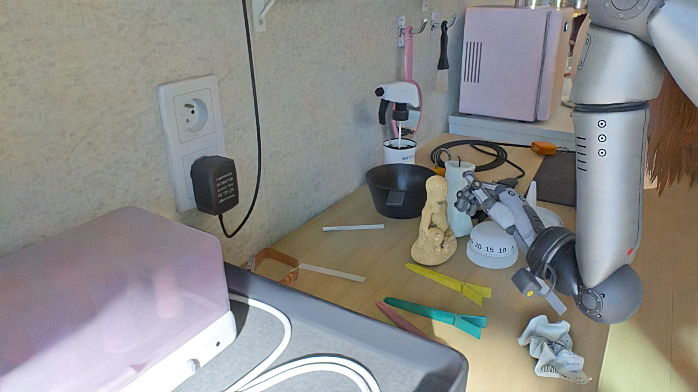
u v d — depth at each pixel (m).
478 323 0.550
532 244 0.547
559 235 0.531
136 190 0.529
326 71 0.789
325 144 0.830
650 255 2.126
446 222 0.683
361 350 0.441
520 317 0.570
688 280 1.938
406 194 0.772
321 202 0.857
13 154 0.411
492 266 0.665
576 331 0.544
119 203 0.513
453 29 1.218
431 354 0.405
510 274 0.654
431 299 0.606
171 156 0.551
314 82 0.767
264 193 0.718
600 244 0.467
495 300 0.601
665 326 1.679
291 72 0.714
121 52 0.479
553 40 1.093
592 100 0.432
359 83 0.884
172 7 0.519
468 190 0.606
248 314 0.491
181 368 0.388
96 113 0.470
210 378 0.410
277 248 0.727
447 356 0.396
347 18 0.808
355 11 0.824
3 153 0.404
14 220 0.423
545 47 1.115
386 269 0.671
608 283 0.476
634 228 0.457
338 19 0.787
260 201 0.714
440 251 0.673
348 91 0.858
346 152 0.895
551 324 0.522
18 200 0.423
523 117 1.191
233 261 0.690
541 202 0.866
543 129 1.158
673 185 2.861
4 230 0.417
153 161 0.540
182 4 0.529
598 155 0.446
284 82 0.705
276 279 0.651
